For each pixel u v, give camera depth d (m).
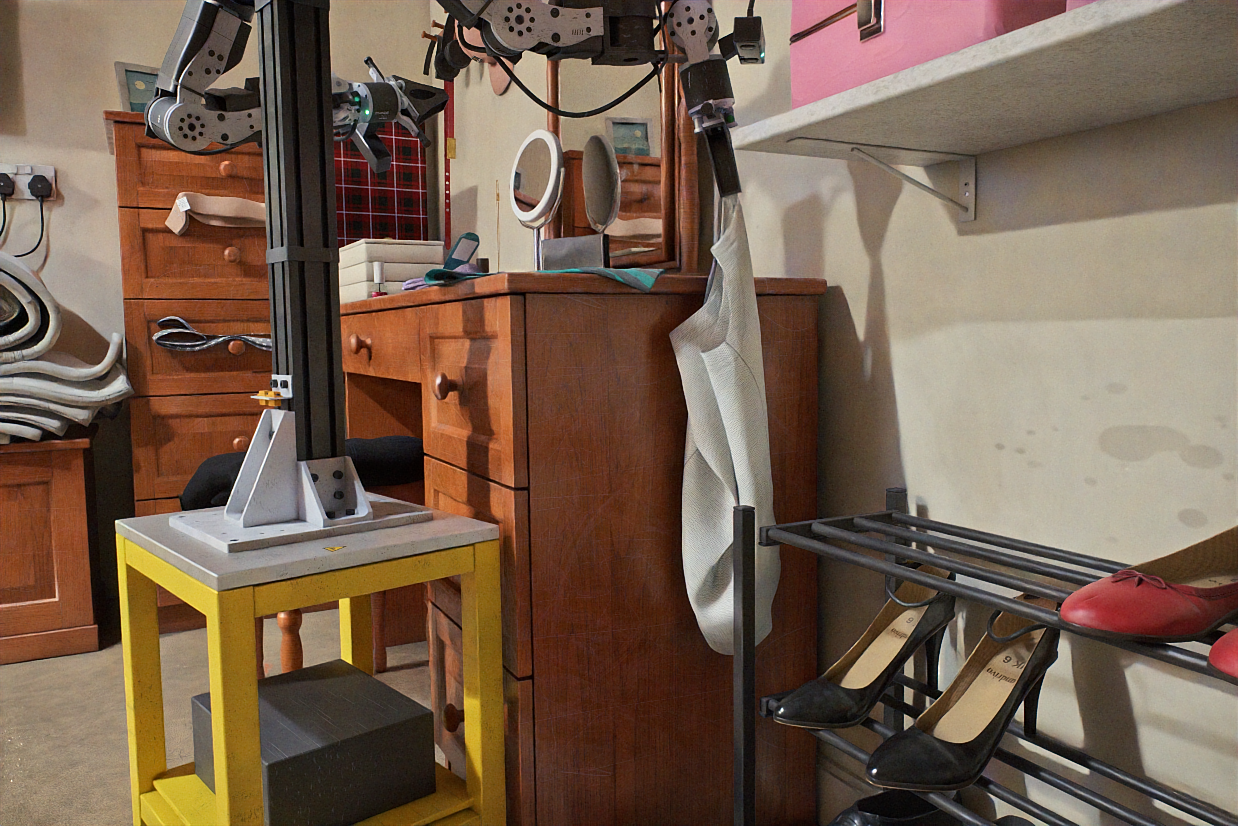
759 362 1.096
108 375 2.087
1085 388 0.908
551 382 1.057
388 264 1.782
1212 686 0.813
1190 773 0.834
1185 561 0.722
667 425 1.131
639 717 1.141
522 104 2.169
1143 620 0.605
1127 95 0.758
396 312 1.485
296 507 1.057
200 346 2.127
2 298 1.923
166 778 1.140
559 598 1.080
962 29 0.737
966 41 0.734
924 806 1.067
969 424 1.038
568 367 1.065
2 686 1.856
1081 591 0.644
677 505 1.146
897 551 0.898
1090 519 0.910
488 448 1.118
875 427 1.172
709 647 1.182
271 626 2.219
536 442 1.054
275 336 1.080
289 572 0.899
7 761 1.522
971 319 1.028
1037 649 0.860
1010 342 0.984
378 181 2.688
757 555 1.072
